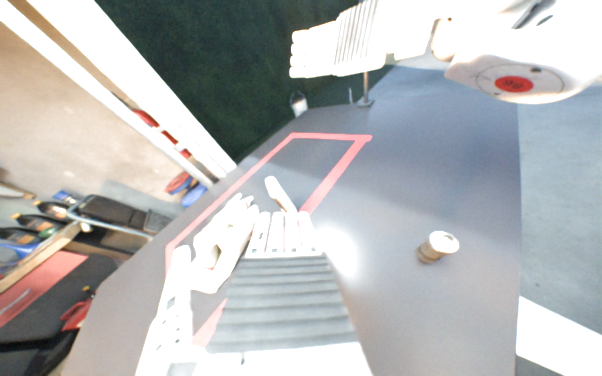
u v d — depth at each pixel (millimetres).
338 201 313
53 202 858
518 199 185
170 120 616
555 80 95
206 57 2098
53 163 852
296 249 128
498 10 95
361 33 176
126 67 488
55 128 817
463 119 329
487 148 255
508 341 118
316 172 414
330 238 262
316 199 343
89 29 407
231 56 2308
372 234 237
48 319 1036
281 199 254
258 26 2405
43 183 847
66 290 1067
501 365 112
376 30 167
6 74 653
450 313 145
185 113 666
